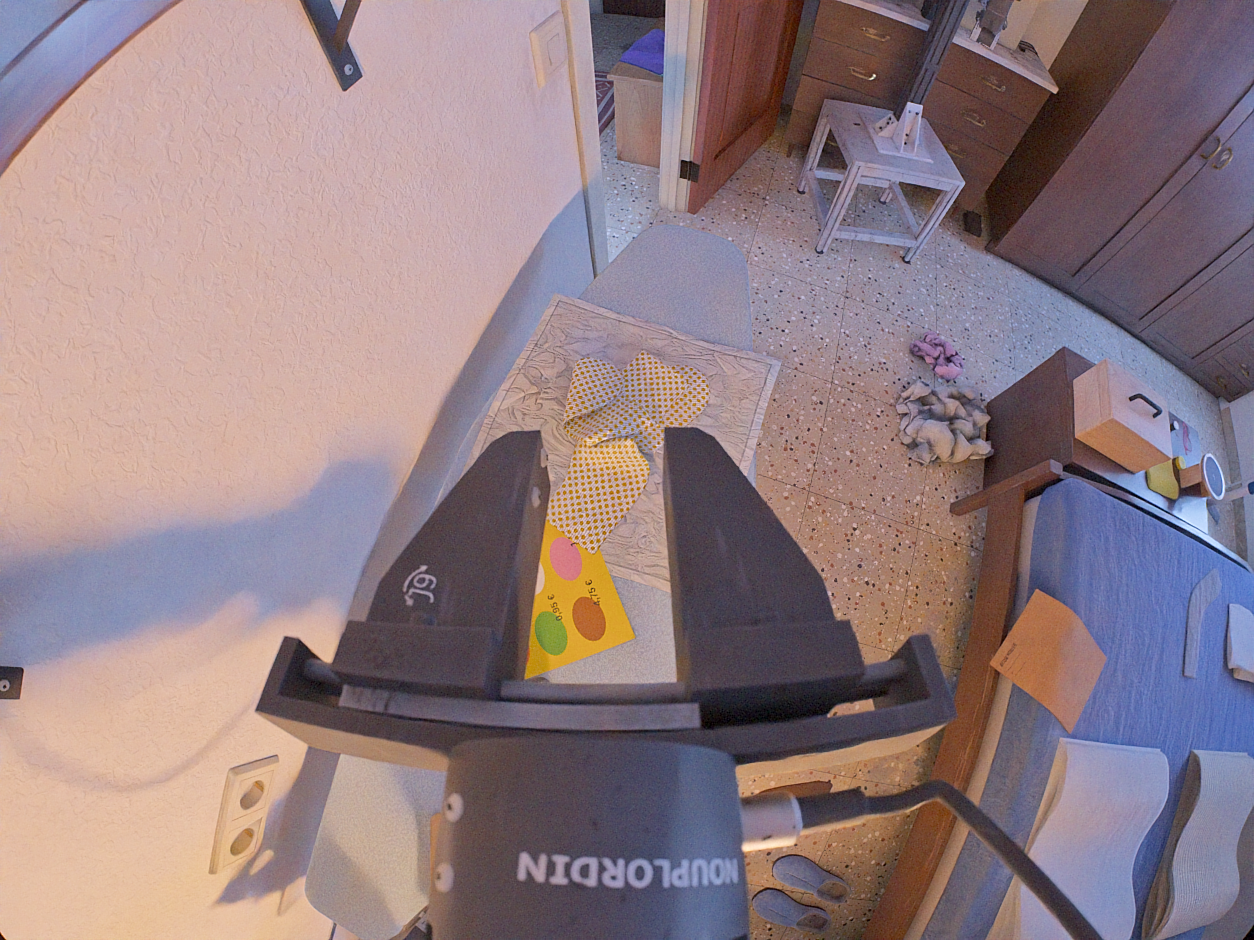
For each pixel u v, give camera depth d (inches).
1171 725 24.44
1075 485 33.45
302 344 12.71
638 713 3.23
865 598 50.65
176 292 7.89
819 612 3.77
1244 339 42.00
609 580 18.82
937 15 33.49
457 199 17.60
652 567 18.97
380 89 11.11
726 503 4.77
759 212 69.81
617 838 2.08
